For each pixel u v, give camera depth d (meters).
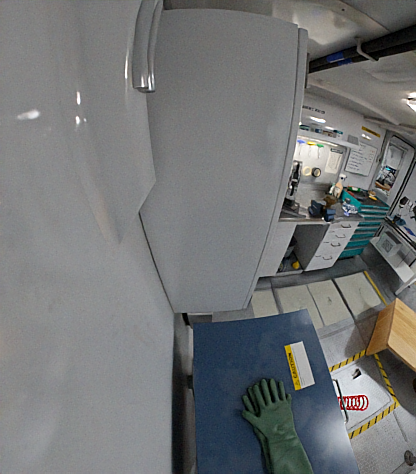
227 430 0.251
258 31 0.115
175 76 0.159
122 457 0.079
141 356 0.236
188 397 0.641
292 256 1.982
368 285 1.567
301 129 1.111
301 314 0.531
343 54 0.262
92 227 0.153
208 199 0.287
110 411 0.105
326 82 0.626
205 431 0.250
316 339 0.444
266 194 0.286
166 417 0.269
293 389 0.326
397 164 2.794
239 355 0.435
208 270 0.415
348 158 1.413
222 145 0.228
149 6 0.057
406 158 1.376
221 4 0.191
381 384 0.650
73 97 0.087
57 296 0.093
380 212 1.395
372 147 1.284
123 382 0.155
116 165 0.147
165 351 0.397
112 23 0.058
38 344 0.062
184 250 0.364
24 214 0.068
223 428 0.257
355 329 1.171
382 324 1.006
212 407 0.308
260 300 1.597
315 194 1.606
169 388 0.361
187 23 0.108
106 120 0.116
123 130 0.128
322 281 1.723
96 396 0.097
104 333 0.149
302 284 1.718
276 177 0.264
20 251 0.064
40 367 0.056
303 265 1.801
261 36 0.120
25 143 0.059
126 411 0.133
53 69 0.058
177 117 0.197
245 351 0.445
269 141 0.224
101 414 0.090
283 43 0.123
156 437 0.179
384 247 1.694
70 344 0.093
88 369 0.104
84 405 0.077
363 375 0.784
